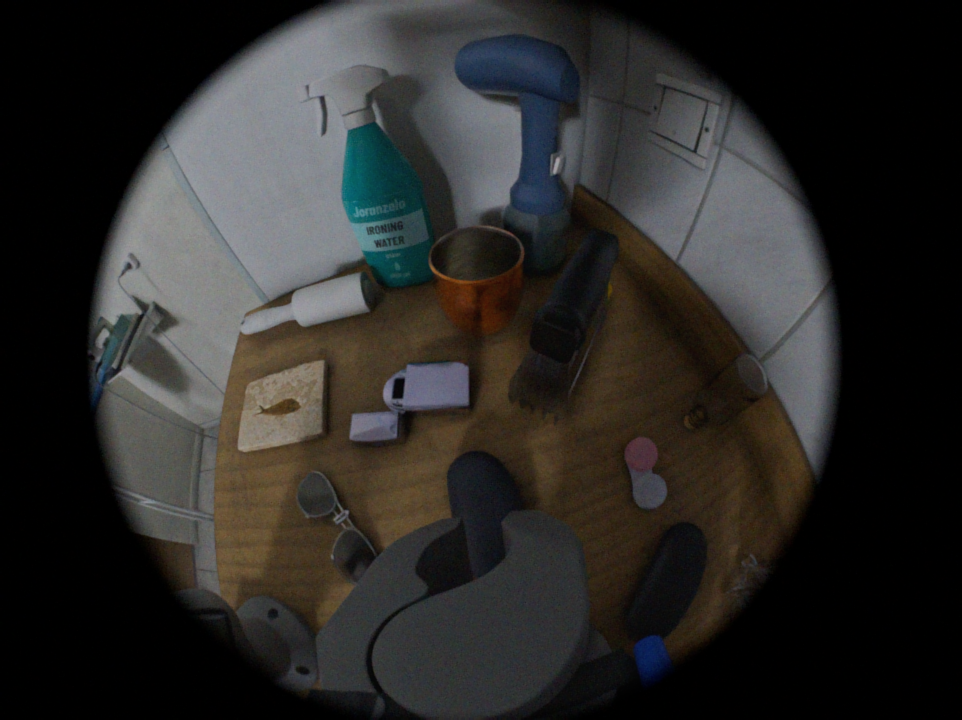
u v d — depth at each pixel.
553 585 0.055
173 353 0.809
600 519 0.192
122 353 0.456
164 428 0.961
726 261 0.192
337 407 0.278
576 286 0.148
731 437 0.202
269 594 0.167
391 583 0.065
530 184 0.269
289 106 0.197
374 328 0.333
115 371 0.443
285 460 0.248
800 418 0.131
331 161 0.273
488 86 0.195
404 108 0.247
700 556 0.136
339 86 0.163
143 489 0.678
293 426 0.257
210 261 0.631
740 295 0.186
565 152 0.339
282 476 0.238
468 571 0.119
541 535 0.086
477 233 0.283
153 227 0.442
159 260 0.525
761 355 0.175
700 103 0.128
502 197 0.385
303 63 0.162
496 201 0.388
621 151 0.269
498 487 0.198
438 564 0.094
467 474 0.206
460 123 0.279
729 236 0.177
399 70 0.206
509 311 0.270
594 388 0.258
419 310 0.340
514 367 0.282
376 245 0.307
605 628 0.138
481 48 0.159
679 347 0.270
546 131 0.217
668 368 0.258
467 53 0.167
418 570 0.076
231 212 0.265
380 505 0.219
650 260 0.292
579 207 0.399
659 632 0.111
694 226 0.216
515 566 0.068
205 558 0.836
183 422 1.126
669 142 0.188
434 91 0.238
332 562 0.190
